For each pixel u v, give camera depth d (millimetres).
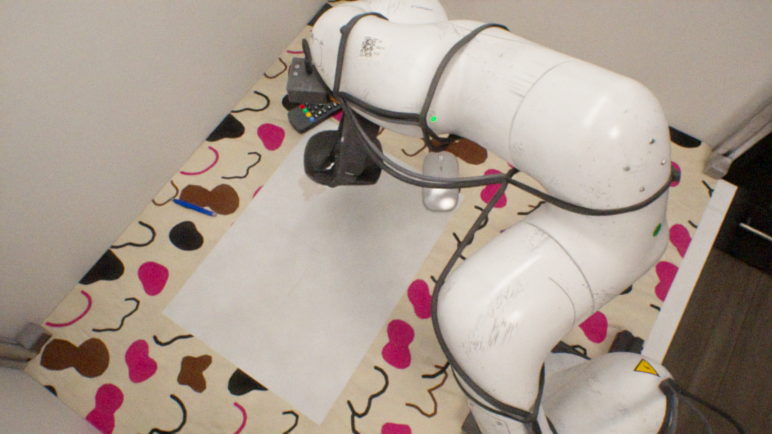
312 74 533
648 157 290
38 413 657
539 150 307
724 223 1400
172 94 783
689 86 827
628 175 291
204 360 771
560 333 333
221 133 919
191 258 831
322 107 917
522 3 878
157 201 870
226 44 833
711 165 856
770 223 1308
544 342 328
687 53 783
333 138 673
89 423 738
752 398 1404
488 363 327
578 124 286
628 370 460
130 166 785
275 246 837
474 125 356
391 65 357
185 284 815
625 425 437
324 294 806
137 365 769
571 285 325
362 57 377
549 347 335
